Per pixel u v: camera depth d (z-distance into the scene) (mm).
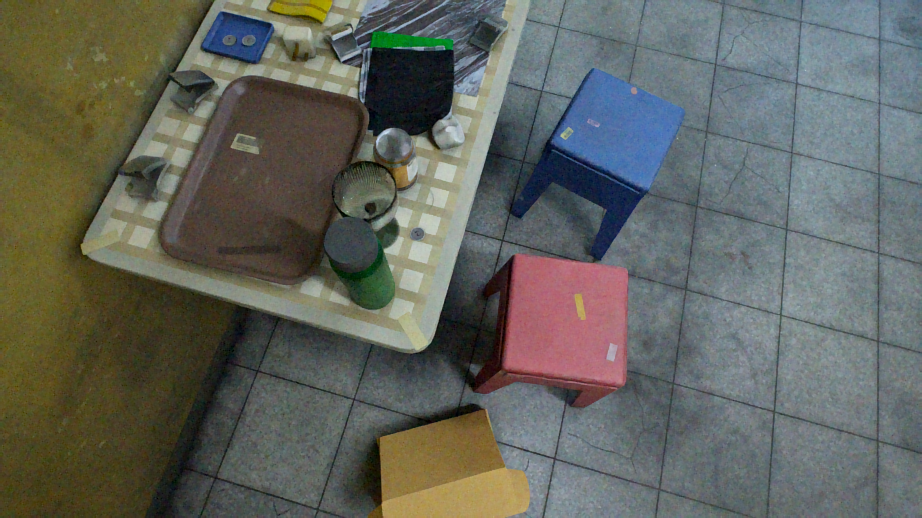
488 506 1083
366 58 922
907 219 1661
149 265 801
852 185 1697
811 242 1628
